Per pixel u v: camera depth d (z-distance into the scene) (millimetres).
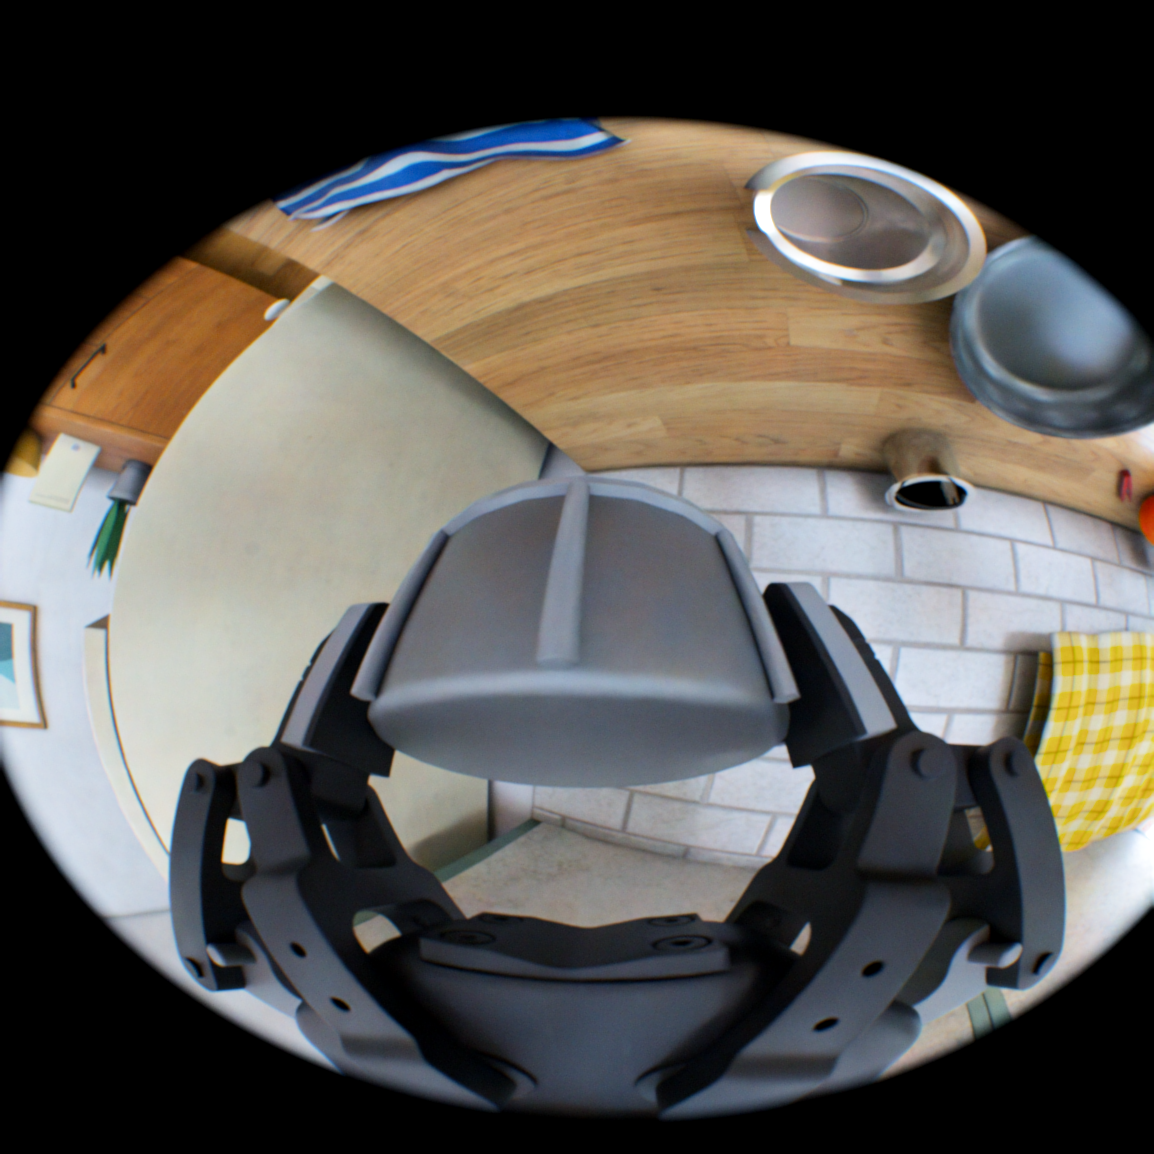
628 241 71
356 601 230
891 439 222
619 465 387
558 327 156
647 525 56
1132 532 125
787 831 278
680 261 85
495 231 55
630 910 208
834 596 298
